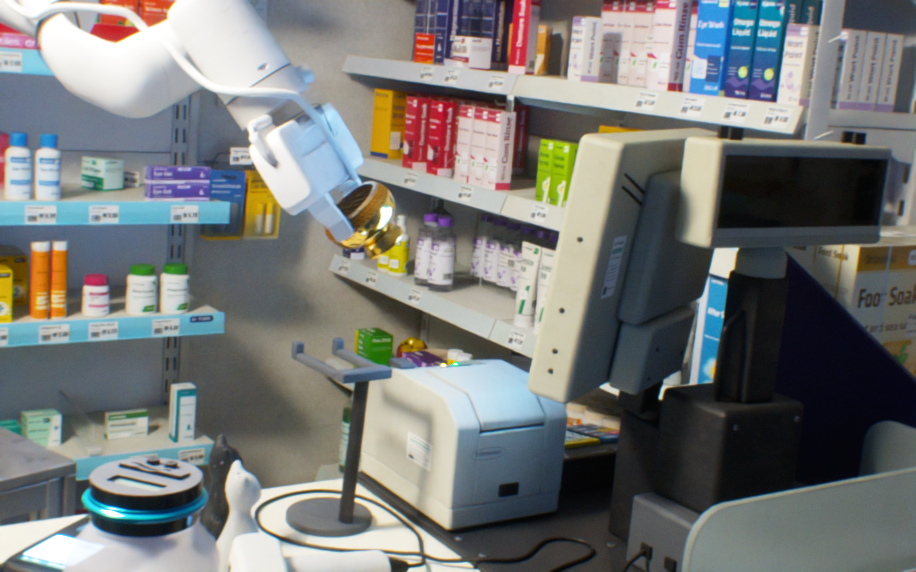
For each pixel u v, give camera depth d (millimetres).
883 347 1301
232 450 1195
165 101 1167
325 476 2892
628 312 1176
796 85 1682
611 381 1207
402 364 1354
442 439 1274
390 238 1189
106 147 2491
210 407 2760
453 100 2650
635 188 1134
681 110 1844
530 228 2472
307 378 2881
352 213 1160
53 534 1159
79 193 2330
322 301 2862
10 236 2423
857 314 1369
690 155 1122
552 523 1327
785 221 1155
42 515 1538
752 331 1168
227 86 1141
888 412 1292
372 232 1165
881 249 1370
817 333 1368
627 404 1254
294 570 1090
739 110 1751
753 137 2081
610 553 1260
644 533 1213
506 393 1309
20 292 2325
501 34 2528
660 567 1195
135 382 2624
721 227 1110
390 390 1363
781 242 1159
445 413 1268
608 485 1449
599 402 2363
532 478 1320
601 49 2230
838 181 1184
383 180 2604
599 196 1098
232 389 2781
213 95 2620
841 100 1726
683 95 1851
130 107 1155
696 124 2194
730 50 1787
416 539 1279
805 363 1384
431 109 2481
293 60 2703
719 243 1114
